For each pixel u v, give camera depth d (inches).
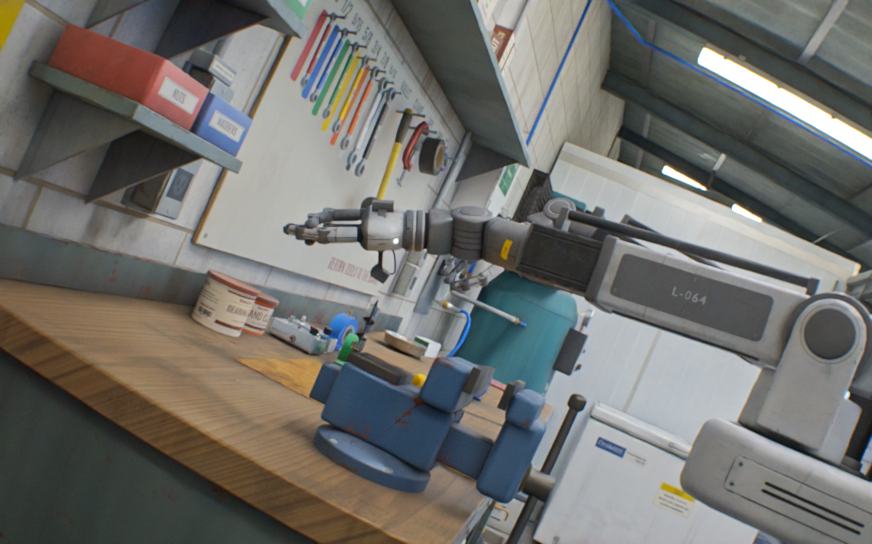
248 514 28.94
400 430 33.70
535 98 144.89
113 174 41.06
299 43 55.56
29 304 34.09
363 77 68.64
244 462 28.39
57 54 33.35
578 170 195.86
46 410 31.29
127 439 30.34
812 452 29.95
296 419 37.44
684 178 332.30
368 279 94.20
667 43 188.86
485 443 33.79
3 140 33.71
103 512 30.19
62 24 34.20
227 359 43.81
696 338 35.27
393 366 36.45
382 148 80.49
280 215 64.72
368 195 82.41
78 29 33.30
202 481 29.47
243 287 51.17
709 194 252.90
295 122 60.32
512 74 120.96
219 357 43.32
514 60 118.50
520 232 40.19
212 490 29.34
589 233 55.42
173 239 51.76
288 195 64.59
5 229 35.09
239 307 51.49
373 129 73.53
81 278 42.46
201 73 44.77
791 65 153.73
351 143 72.43
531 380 139.15
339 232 40.69
